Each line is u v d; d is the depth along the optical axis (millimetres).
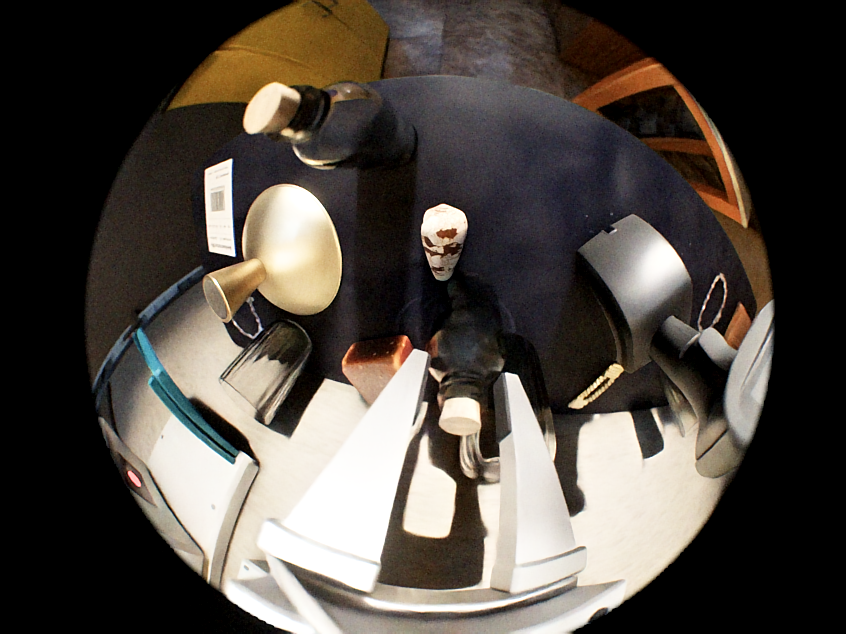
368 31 229
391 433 61
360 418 215
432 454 188
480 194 115
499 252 133
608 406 203
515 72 463
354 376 175
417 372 86
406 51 449
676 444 126
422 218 130
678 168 235
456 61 478
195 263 473
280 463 150
